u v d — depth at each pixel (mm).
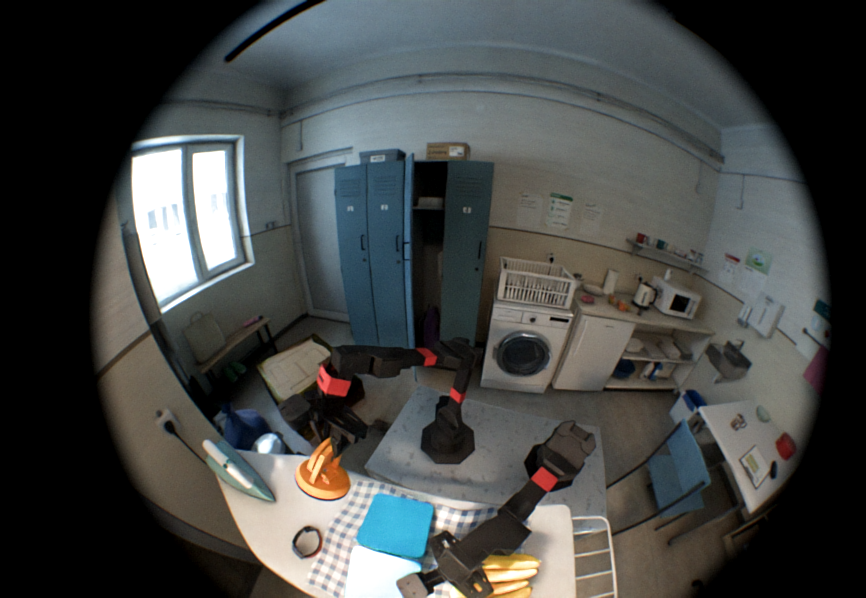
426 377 2060
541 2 463
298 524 324
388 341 2042
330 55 986
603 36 607
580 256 1894
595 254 1857
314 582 206
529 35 855
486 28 843
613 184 1520
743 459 428
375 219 1514
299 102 1380
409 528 370
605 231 1738
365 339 2078
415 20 741
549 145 1478
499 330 1672
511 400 1872
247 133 1146
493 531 230
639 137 1236
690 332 1735
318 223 2171
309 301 2701
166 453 226
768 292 730
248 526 255
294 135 1582
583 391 1966
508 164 1619
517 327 1638
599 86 1087
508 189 1724
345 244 1637
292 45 652
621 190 1527
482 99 1356
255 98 995
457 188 1348
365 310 1913
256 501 328
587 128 1329
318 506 387
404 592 172
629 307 1562
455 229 1484
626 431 1508
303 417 270
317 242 2287
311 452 1226
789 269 482
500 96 1321
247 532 239
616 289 1955
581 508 529
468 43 1056
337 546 308
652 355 1666
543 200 1720
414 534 356
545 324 1588
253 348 1856
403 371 2102
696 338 1629
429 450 736
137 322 199
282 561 220
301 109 1428
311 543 293
